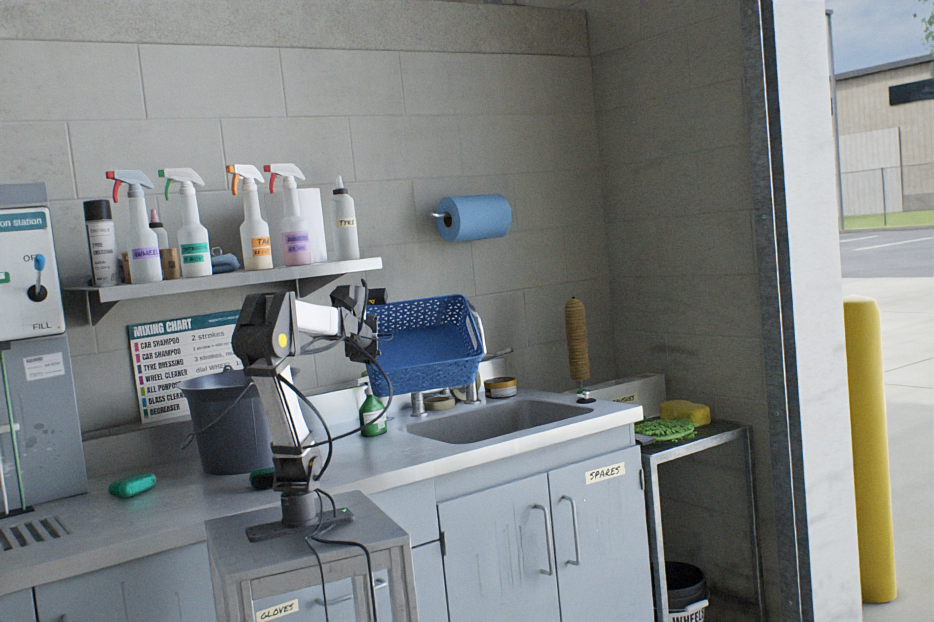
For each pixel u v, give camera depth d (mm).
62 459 2203
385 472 2158
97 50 2402
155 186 2491
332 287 2792
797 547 2866
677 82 3029
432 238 2989
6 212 2023
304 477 1722
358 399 2824
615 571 2588
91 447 2391
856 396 3168
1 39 2279
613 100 3286
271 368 1648
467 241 3066
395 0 2894
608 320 3428
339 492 2085
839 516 2921
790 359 2795
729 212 2924
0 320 2019
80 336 2392
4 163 2285
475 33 3067
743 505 3033
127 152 2449
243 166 2235
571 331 2972
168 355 2512
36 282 2027
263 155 2661
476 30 3069
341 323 1868
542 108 3233
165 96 2502
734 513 3070
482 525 2328
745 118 2824
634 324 3348
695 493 3206
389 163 2894
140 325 2469
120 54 2435
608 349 3430
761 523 2981
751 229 2861
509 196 3160
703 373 3102
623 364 3424
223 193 2598
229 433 2254
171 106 2511
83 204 2188
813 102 2805
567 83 3295
